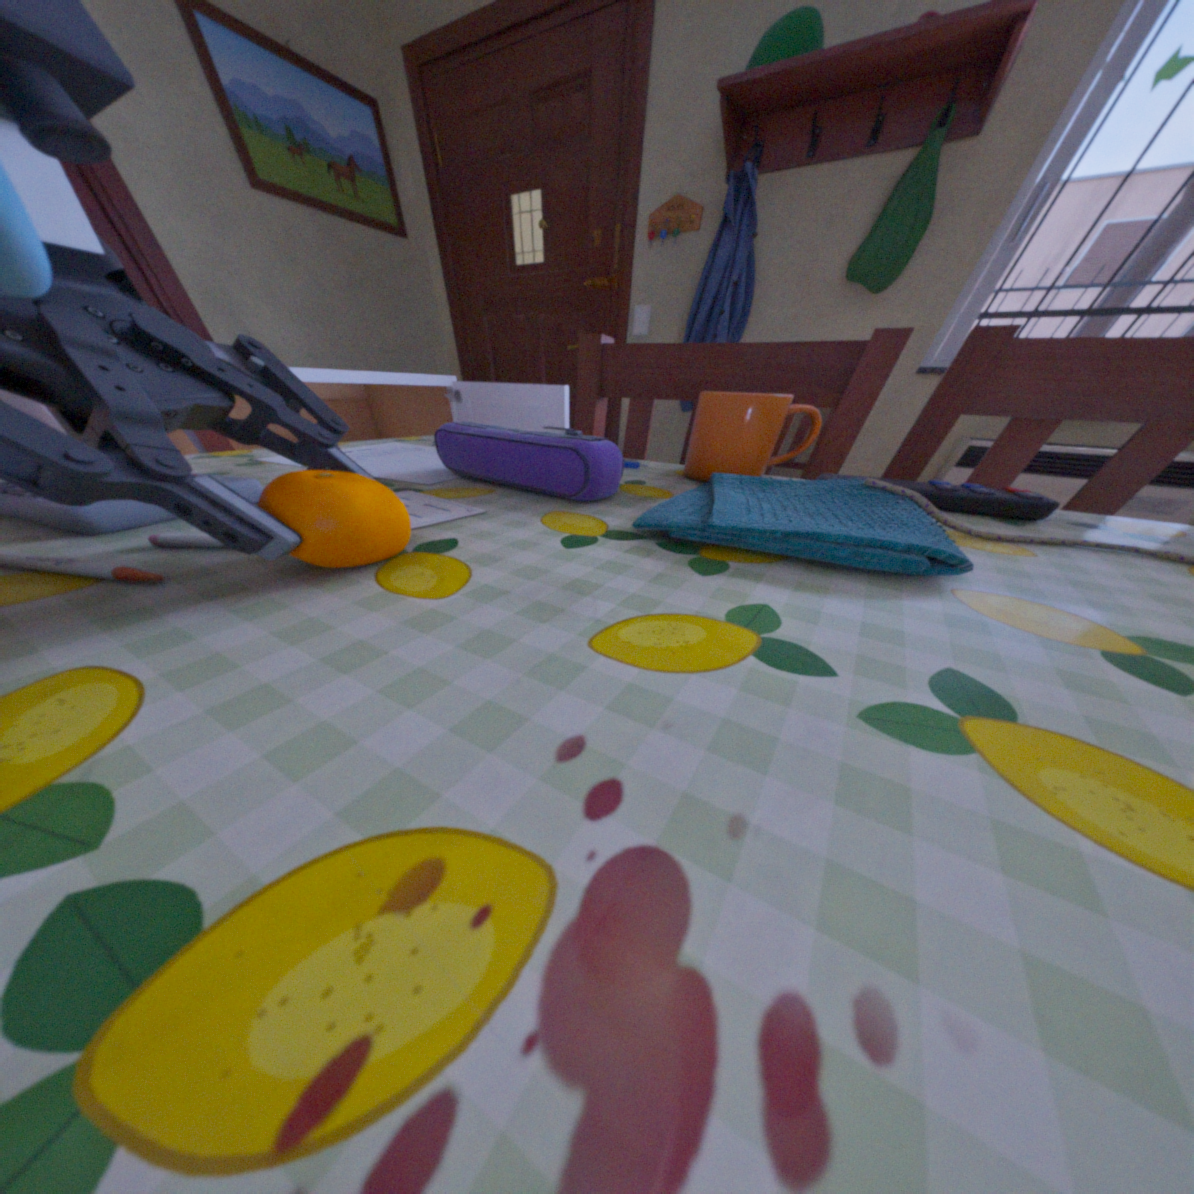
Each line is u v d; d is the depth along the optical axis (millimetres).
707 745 99
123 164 1118
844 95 1027
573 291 1646
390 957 61
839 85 995
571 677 121
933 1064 53
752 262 1302
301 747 94
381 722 102
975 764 97
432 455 466
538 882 71
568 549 215
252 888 68
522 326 1852
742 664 129
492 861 73
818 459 495
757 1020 56
